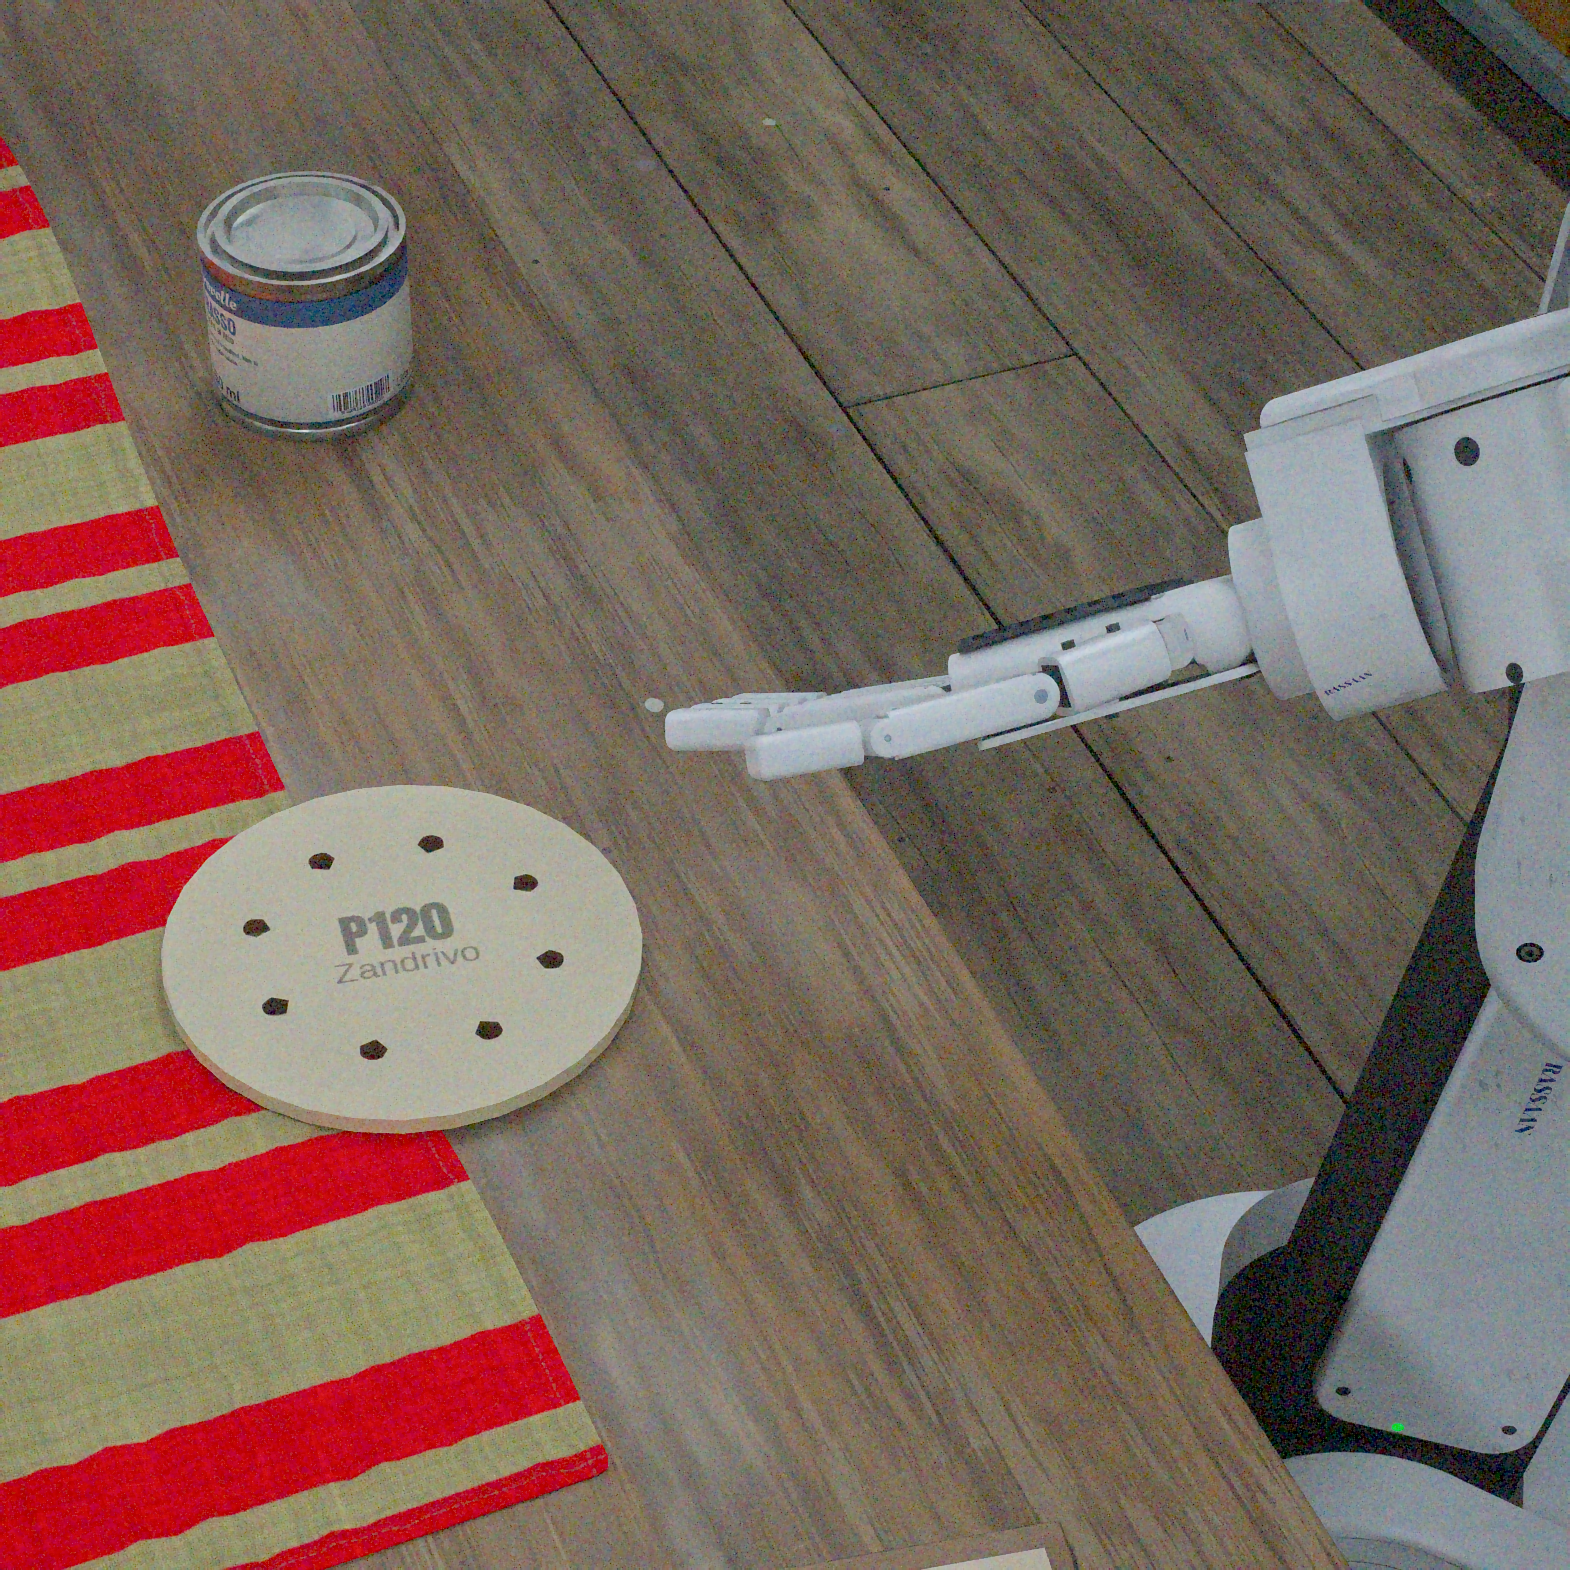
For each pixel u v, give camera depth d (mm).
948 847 2467
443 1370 953
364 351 1258
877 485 2787
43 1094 1027
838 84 3258
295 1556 906
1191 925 2412
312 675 1175
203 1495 920
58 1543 907
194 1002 1046
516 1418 941
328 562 1222
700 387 2884
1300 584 940
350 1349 957
